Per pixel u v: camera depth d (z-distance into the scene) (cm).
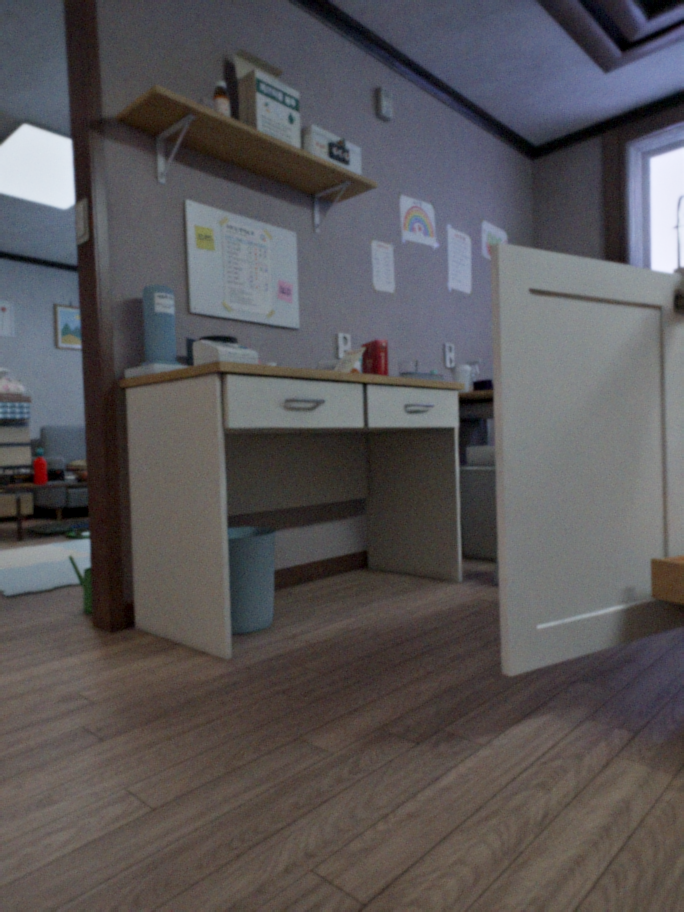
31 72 285.9
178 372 164.8
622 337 122.8
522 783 97.1
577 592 116.6
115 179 186.8
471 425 328.9
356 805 92.5
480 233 336.5
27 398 495.5
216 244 211.0
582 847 81.9
